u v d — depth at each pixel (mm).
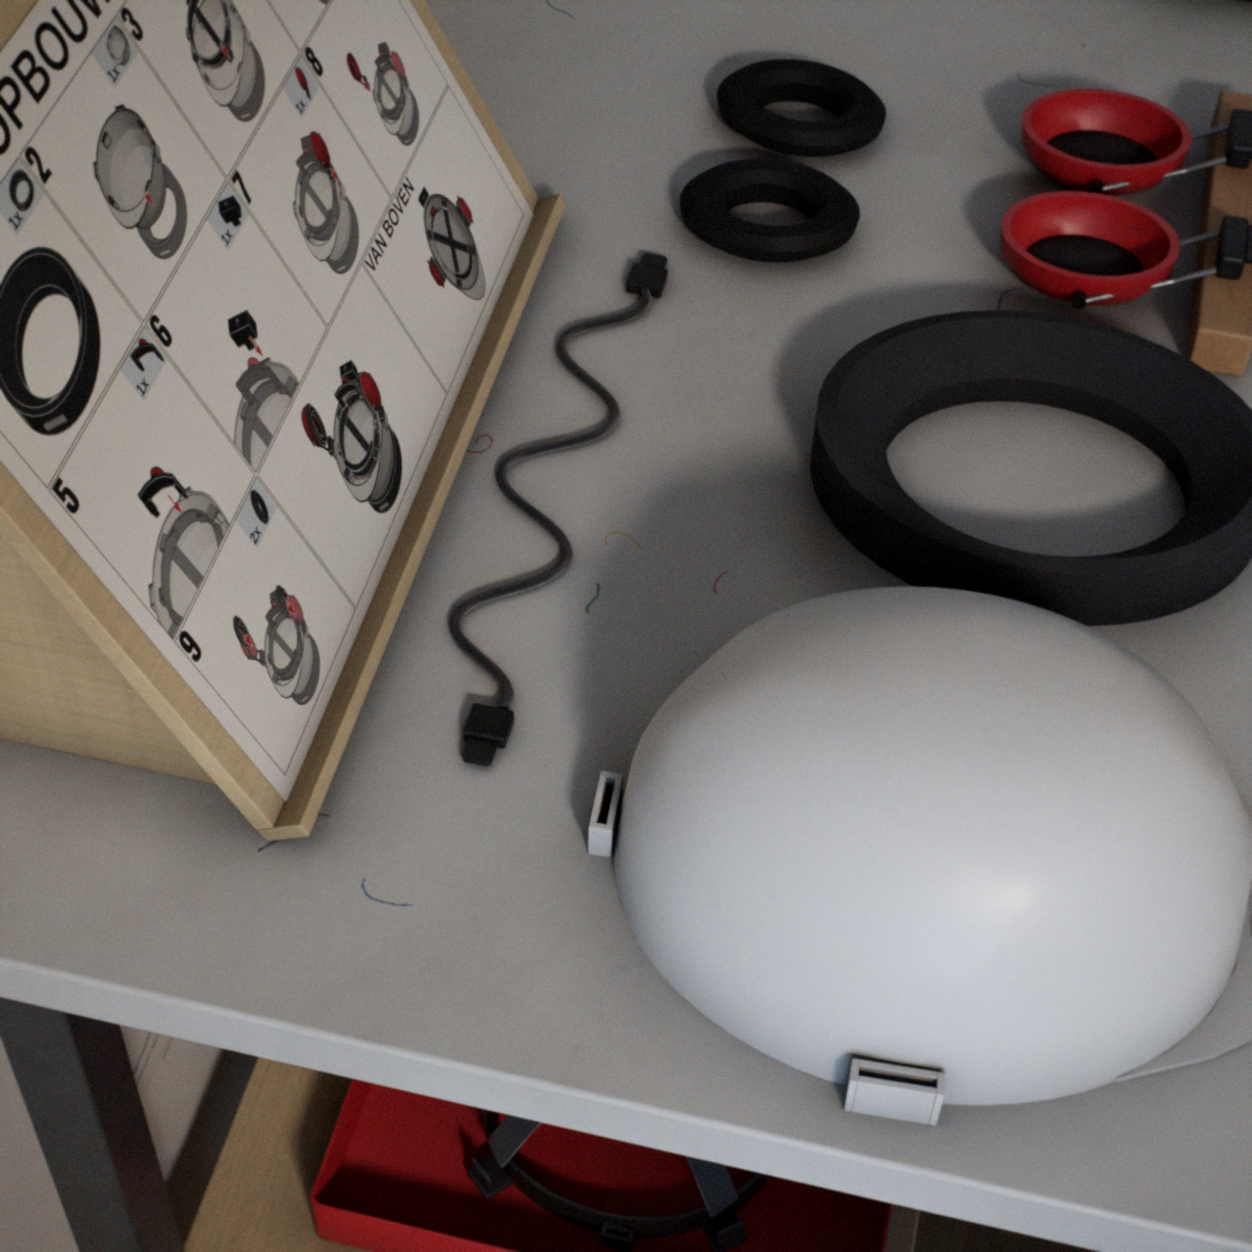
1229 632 1041
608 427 1119
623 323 1179
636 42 1351
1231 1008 901
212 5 983
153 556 895
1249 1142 865
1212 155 1252
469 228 1155
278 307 995
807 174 1235
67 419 861
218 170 970
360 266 1059
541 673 1016
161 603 895
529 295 1192
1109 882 827
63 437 858
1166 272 1174
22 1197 1227
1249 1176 855
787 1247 1405
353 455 1031
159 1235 1208
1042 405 1143
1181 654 1031
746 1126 865
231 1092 1613
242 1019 895
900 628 872
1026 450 1120
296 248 1014
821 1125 866
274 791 944
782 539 1076
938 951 826
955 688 848
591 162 1271
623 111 1304
